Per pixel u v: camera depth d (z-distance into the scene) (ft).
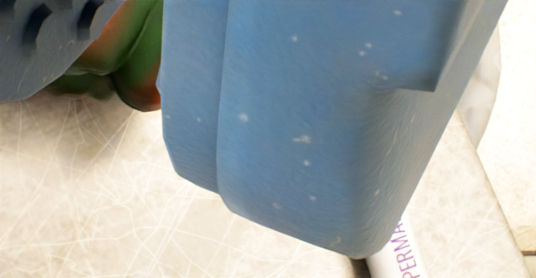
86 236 1.448
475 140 3.480
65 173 1.446
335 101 0.208
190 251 1.482
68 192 1.445
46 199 1.438
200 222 1.489
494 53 3.515
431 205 1.578
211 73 0.216
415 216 1.570
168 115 0.227
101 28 0.302
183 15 0.210
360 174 0.221
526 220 4.961
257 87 0.211
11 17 0.259
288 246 1.518
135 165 1.471
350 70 0.202
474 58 0.277
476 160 1.602
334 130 0.213
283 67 0.206
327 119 0.211
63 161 1.446
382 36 0.196
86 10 0.295
